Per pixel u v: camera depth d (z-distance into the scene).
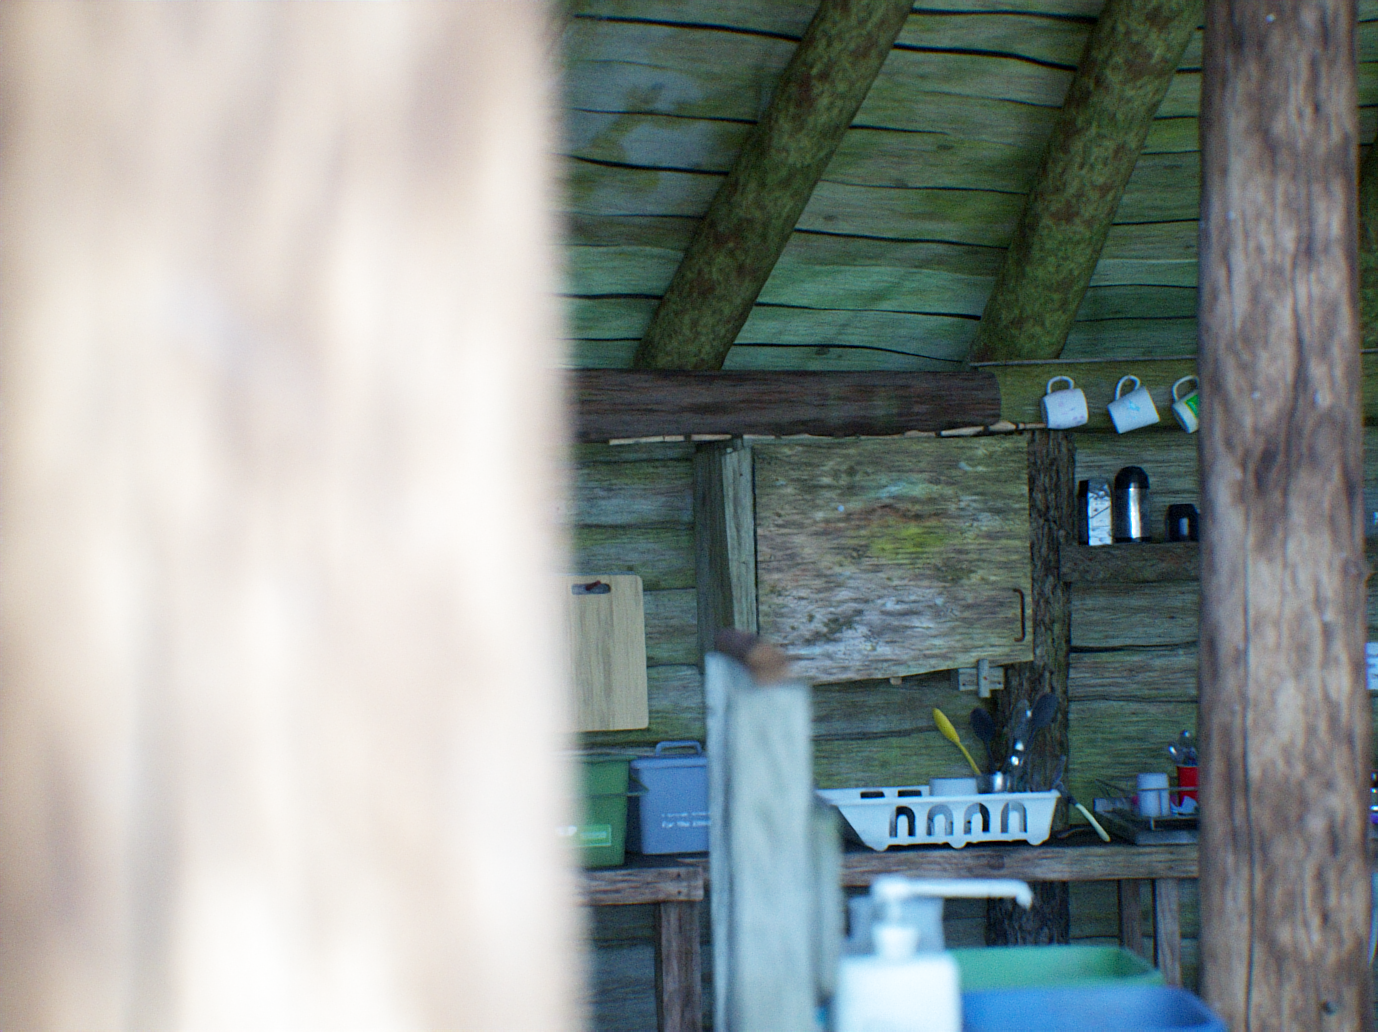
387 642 0.833
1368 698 4.158
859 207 6.017
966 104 5.777
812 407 6.079
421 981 0.830
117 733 0.823
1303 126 4.125
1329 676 4.095
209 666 0.820
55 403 0.834
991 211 6.132
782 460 5.995
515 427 0.871
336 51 0.836
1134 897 6.286
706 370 6.046
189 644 0.820
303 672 0.823
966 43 5.605
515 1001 0.854
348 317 0.833
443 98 0.855
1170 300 6.483
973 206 6.101
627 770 5.673
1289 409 4.109
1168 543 6.262
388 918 0.827
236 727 0.820
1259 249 4.129
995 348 6.291
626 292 6.114
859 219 6.054
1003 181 6.042
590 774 5.635
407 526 0.838
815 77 5.376
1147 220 6.216
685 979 5.857
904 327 6.467
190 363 0.825
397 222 0.843
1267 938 4.084
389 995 0.826
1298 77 4.123
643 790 5.894
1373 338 6.295
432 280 0.848
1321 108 4.130
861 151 5.848
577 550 6.099
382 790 0.829
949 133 5.850
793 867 2.329
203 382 0.825
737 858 2.331
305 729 0.822
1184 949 6.444
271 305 0.828
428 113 0.851
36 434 0.838
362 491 0.832
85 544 0.828
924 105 5.752
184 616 0.820
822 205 5.984
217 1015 0.814
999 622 6.161
